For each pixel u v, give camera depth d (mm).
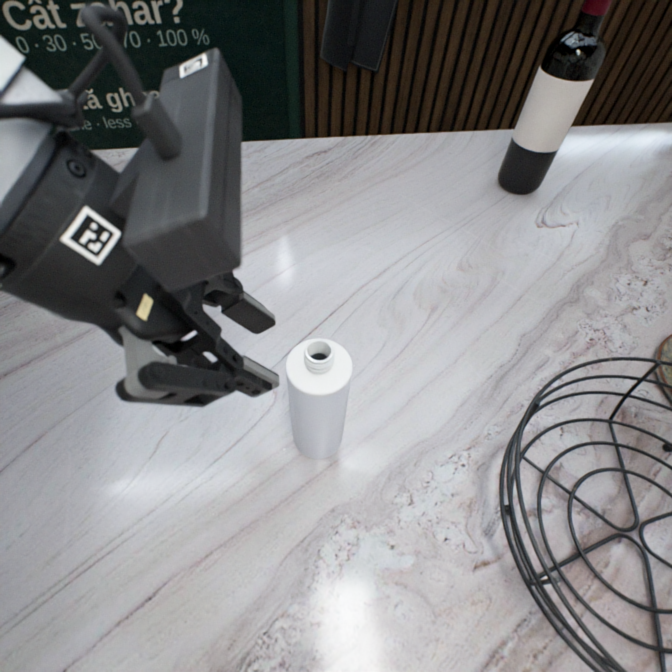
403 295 552
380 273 575
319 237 618
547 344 507
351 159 748
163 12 1399
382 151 766
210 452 420
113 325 193
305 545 370
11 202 150
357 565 361
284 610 340
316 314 530
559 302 549
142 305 197
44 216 153
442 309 538
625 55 1723
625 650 327
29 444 421
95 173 169
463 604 345
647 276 581
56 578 351
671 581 356
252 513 385
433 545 371
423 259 594
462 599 347
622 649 328
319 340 307
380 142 785
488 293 556
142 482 401
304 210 657
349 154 758
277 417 444
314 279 567
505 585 353
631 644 330
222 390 220
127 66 122
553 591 351
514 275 577
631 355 499
